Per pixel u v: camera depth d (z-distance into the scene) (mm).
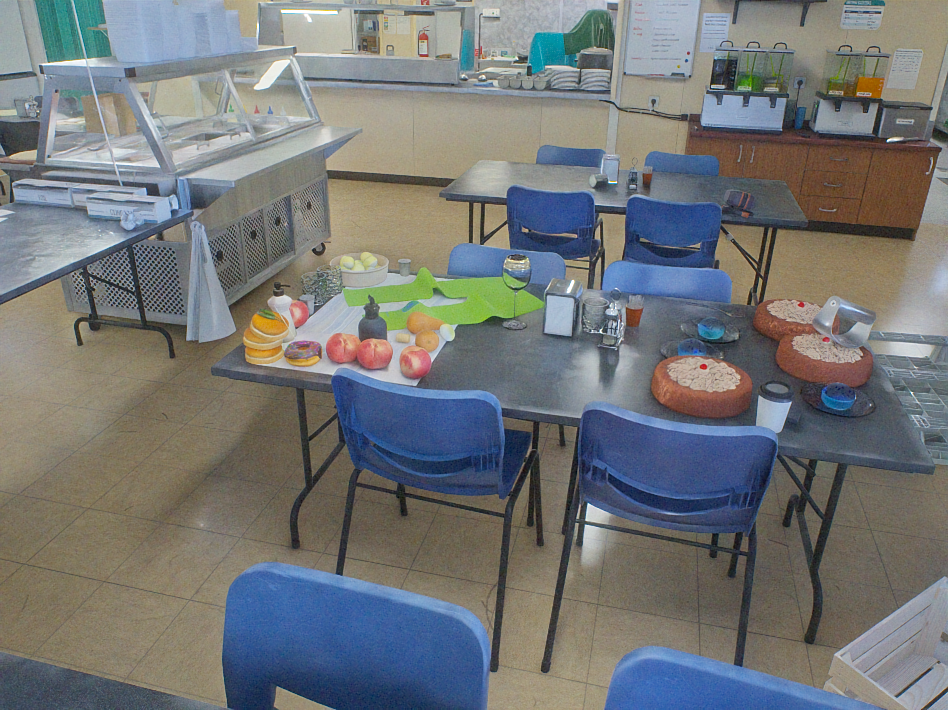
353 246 5414
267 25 7211
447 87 6619
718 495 1748
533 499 2570
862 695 1715
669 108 6370
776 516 2668
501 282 2649
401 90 6849
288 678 1227
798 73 6026
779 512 2689
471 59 7031
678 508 1989
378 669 1185
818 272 5091
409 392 1764
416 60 6706
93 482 2774
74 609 2203
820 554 2154
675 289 2621
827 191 5796
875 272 5115
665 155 4531
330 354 2009
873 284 4895
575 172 4350
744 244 5642
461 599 2274
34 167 3598
